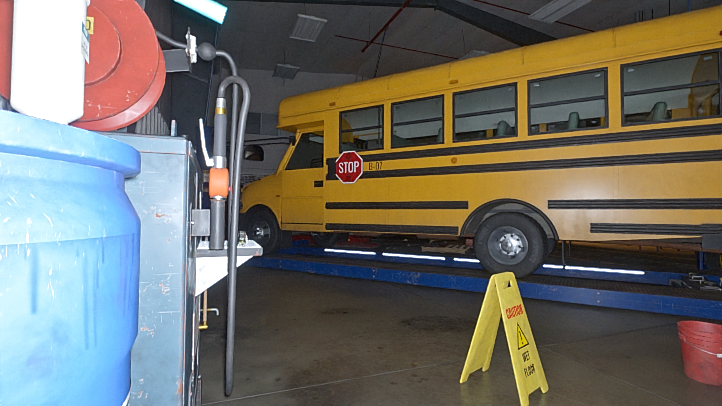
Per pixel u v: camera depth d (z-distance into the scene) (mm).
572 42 3867
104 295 411
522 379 1834
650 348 2582
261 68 15960
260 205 6573
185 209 962
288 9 11326
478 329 2005
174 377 935
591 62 3728
